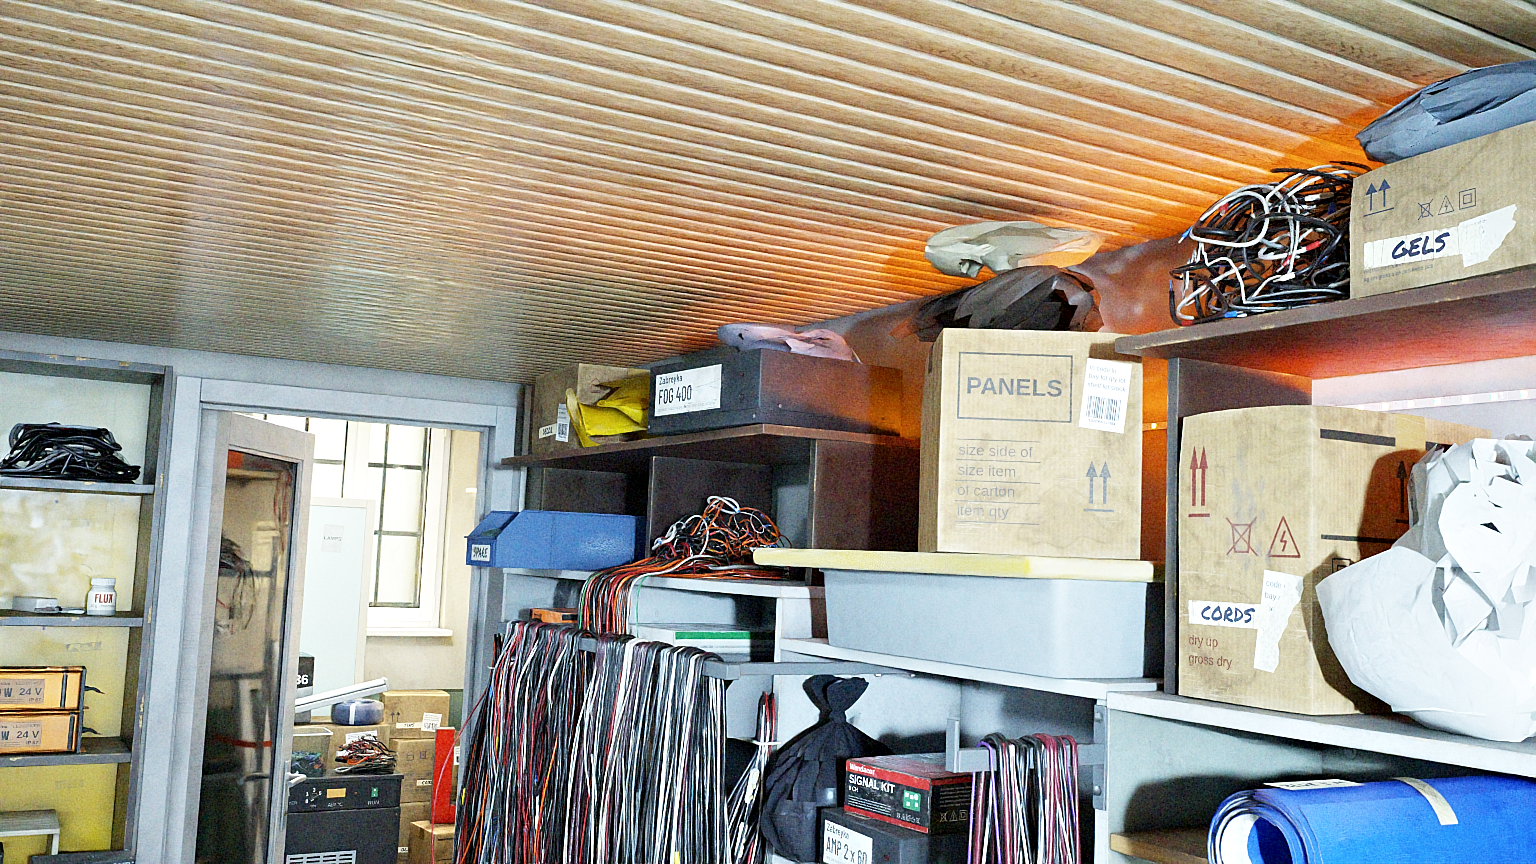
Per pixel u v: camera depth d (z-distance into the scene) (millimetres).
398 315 2833
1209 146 1506
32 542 3286
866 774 1762
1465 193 1125
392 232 2087
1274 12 1146
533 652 2306
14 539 3268
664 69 1338
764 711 2036
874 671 1860
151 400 3414
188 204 1967
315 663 5834
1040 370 1597
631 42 1270
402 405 3770
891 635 1767
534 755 2204
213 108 1526
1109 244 1986
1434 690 1126
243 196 1906
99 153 1722
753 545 2656
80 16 1266
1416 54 1225
